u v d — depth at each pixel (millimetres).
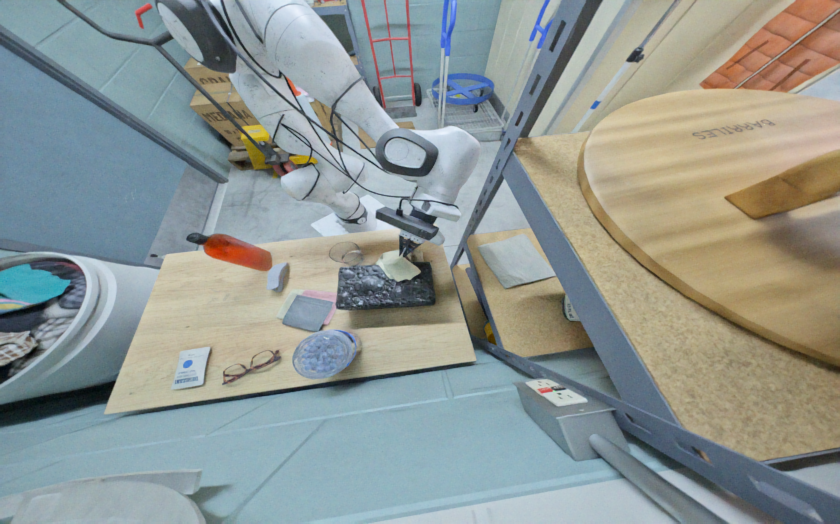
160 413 483
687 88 1383
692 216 200
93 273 631
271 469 224
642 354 163
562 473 169
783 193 177
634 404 174
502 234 620
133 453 303
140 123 1344
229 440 304
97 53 1217
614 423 189
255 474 220
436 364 511
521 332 496
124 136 1302
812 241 186
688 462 141
